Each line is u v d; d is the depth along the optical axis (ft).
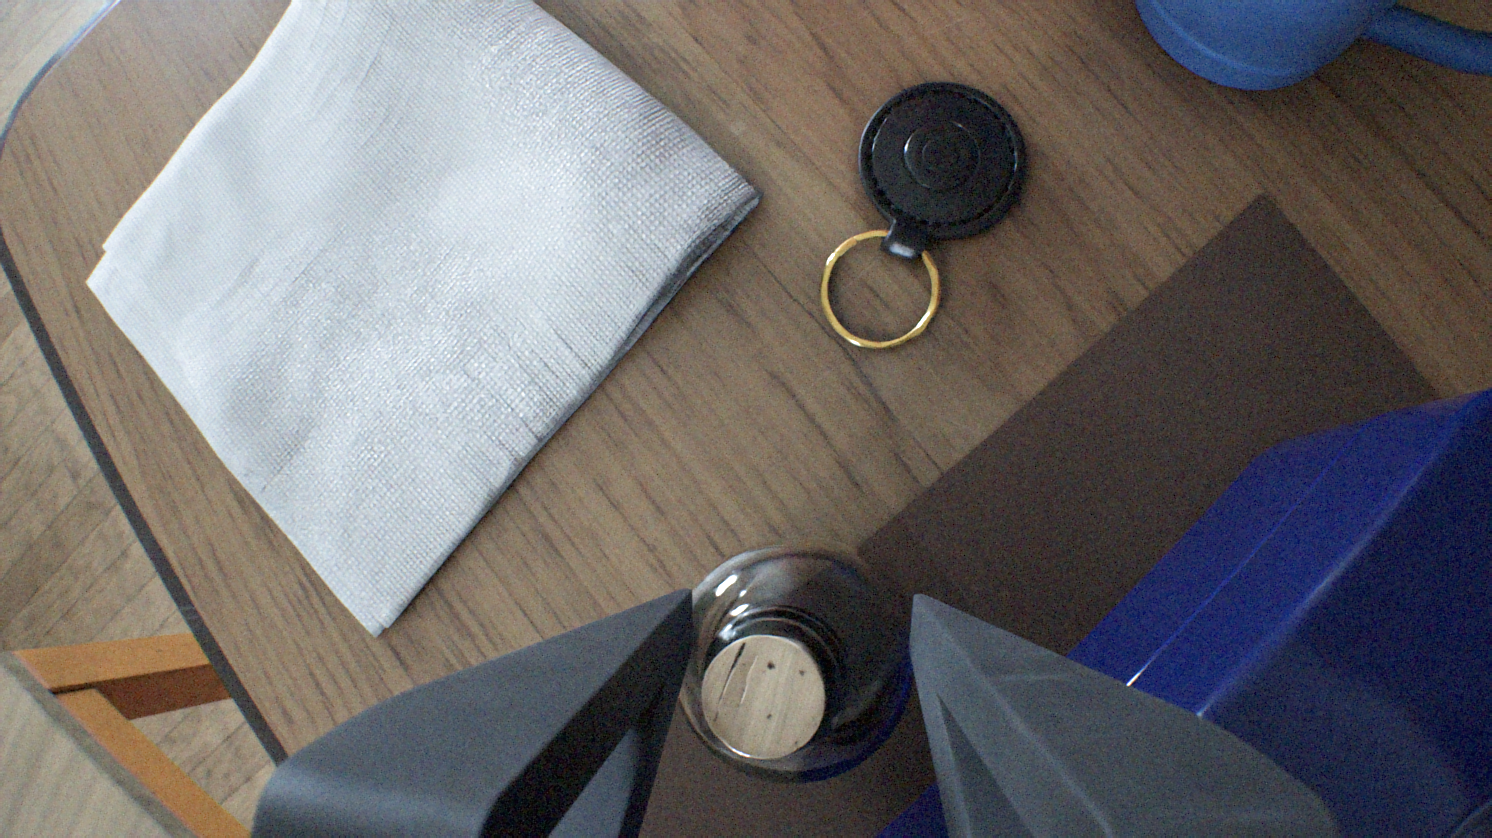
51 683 1.365
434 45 0.749
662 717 0.418
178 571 0.776
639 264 0.703
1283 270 0.689
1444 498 0.394
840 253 0.720
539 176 0.726
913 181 0.719
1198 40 0.668
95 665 1.500
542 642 0.364
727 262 0.746
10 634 3.698
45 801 1.271
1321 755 0.388
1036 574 0.686
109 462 0.808
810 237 0.741
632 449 0.738
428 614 0.742
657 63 0.775
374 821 0.224
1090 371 0.699
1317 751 0.388
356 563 0.735
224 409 0.749
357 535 0.737
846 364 0.725
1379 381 0.669
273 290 0.774
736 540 0.719
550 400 0.736
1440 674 0.385
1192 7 0.639
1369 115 0.697
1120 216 0.713
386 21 0.754
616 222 0.704
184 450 0.789
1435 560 0.391
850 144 0.746
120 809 1.253
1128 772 0.250
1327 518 0.448
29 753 1.285
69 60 0.867
